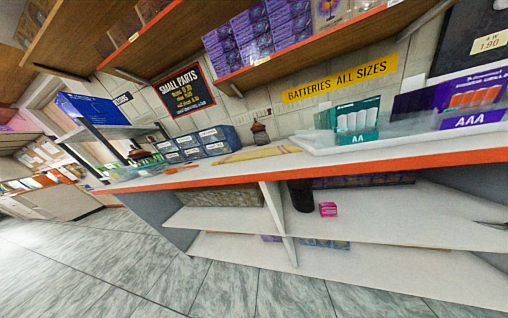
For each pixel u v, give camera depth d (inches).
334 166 6.56
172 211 26.47
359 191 20.08
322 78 19.90
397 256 17.70
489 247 9.79
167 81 25.90
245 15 13.95
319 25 13.55
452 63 15.76
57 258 39.20
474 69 15.71
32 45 20.40
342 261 18.63
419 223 12.87
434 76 16.70
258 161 11.18
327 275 17.39
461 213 12.90
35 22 19.45
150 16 16.70
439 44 15.36
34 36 20.80
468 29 14.17
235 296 19.58
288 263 20.05
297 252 21.44
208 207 26.13
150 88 27.66
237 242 26.33
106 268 30.86
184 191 26.16
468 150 4.92
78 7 16.90
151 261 29.85
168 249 32.37
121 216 59.78
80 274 30.87
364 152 7.24
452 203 14.25
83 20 18.47
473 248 10.01
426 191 16.89
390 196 17.48
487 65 15.31
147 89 27.96
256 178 8.33
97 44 20.07
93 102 22.60
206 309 18.83
